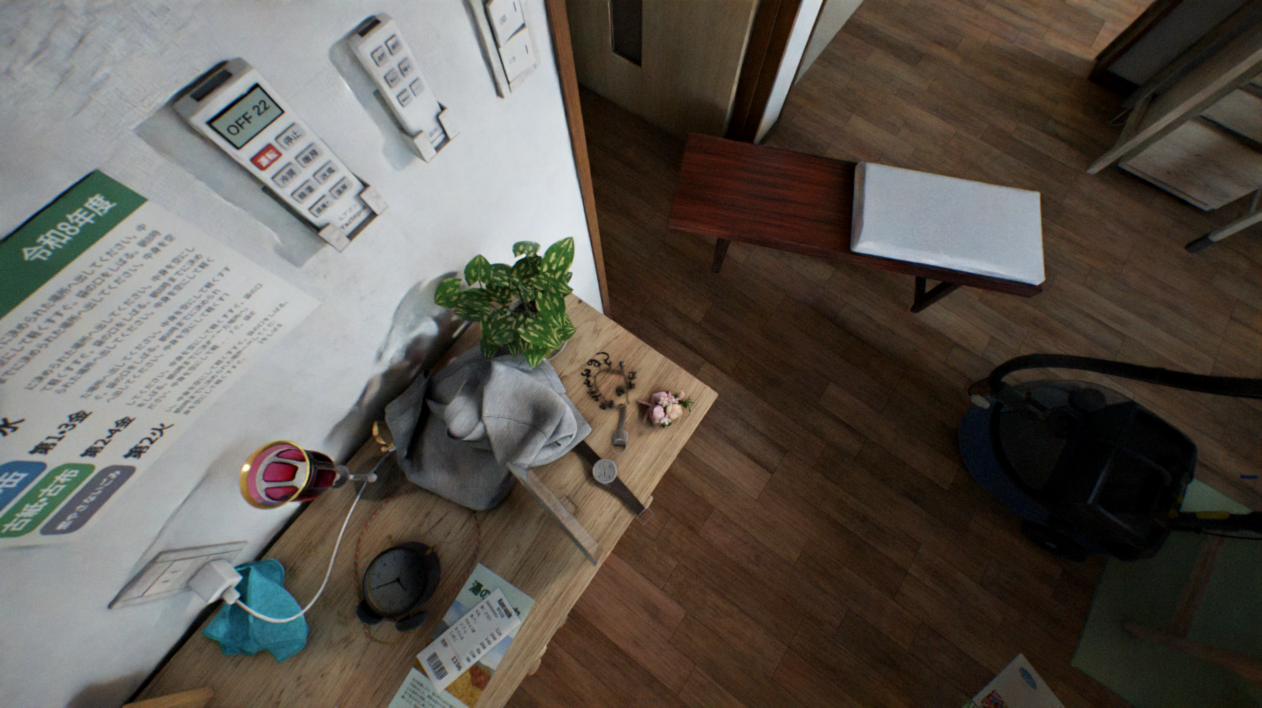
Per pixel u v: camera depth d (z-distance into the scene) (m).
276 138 0.356
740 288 1.781
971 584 1.481
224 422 0.501
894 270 1.481
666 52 1.636
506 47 0.511
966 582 1.482
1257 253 1.854
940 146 1.992
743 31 1.404
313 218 0.422
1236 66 1.470
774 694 1.385
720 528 1.522
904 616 1.451
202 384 0.450
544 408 0.681
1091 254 1.844
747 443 1.606
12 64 0.250
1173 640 1.311
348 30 0.378
